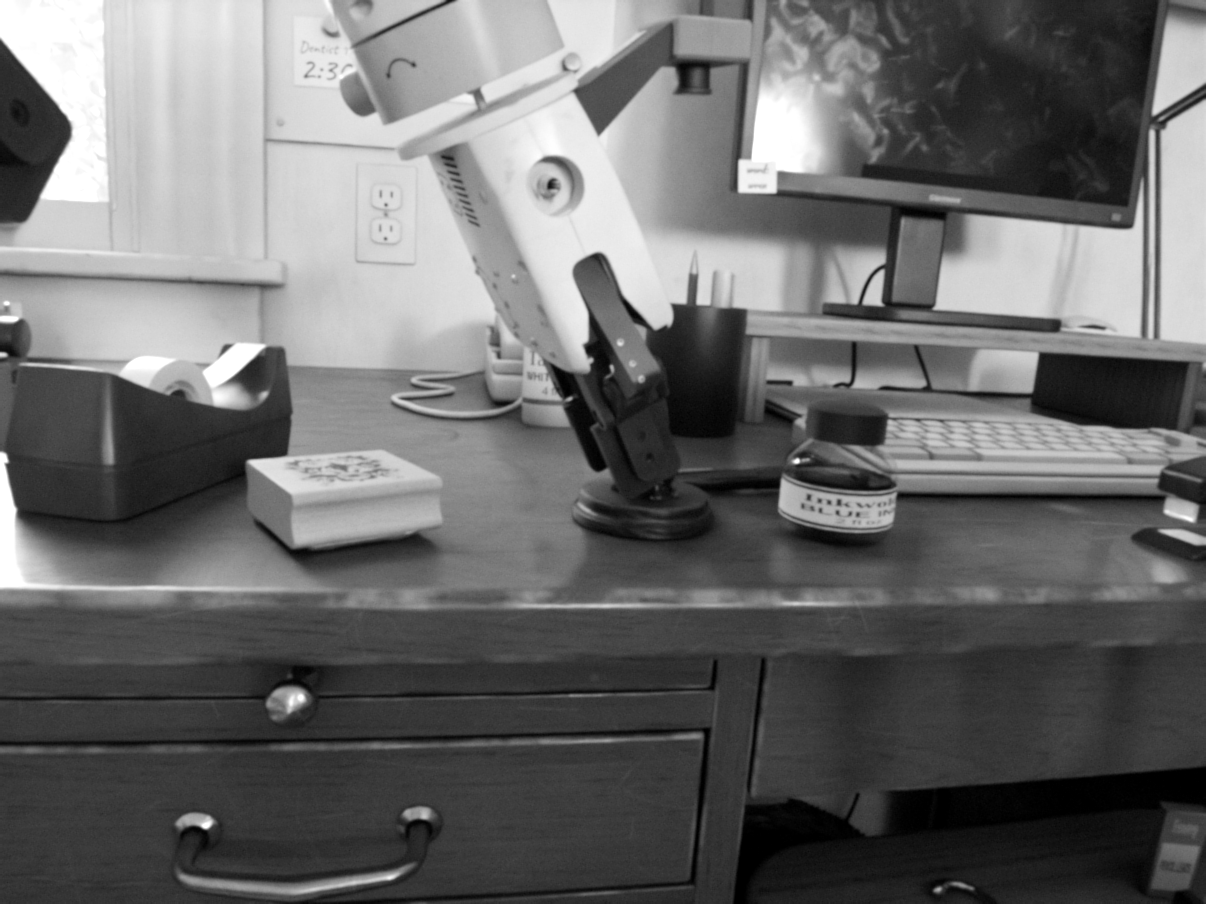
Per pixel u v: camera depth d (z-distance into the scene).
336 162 0.935
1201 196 1.121
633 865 0.362
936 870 0.573
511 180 0.281
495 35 0.270
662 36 0.317
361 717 0.327
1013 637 0.334
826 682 0.358
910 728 0.371
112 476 0.338
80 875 0.322
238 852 0.331
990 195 0.824
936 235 0.872
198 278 0.898
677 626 0.308
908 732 0.371
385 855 0.342
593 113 0.318
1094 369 0.907
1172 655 0.387
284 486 0.318
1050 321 0.779
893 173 0.802
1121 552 0.390
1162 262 1.132
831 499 0.369
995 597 0.329
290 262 0.950
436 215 0.965
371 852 0.340
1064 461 0.516
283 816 0.331
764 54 0.758
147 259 0.884
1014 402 1.017
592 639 0.303
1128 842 0.611
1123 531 0.429
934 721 0.372
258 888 0.297
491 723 0.337
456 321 0.995
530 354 0.631
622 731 0.351
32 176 0.176
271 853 0.333
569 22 0.937
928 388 1.034
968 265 1.086
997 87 0.800
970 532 0.410
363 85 0.312
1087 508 0.476
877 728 0.368
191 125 0.888
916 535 0.399
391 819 0.339
